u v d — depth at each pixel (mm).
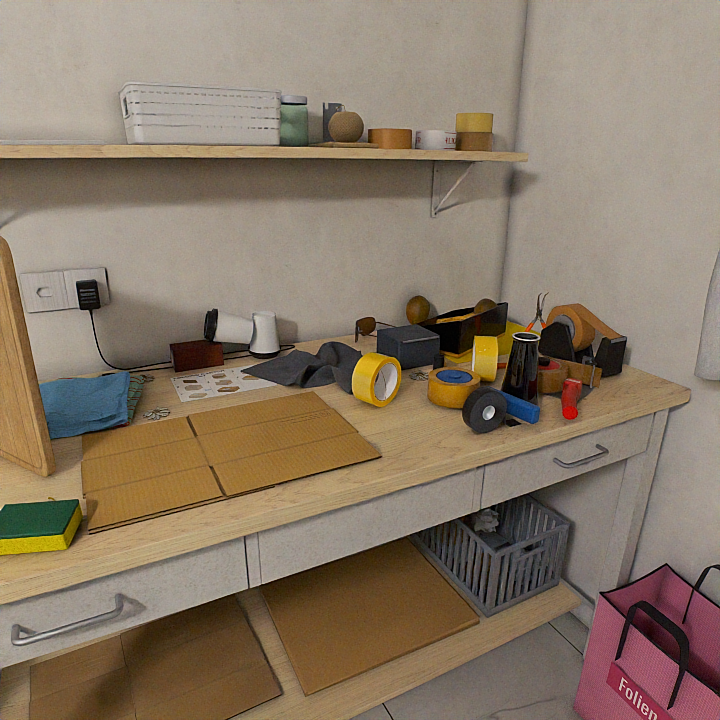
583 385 1225
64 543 687
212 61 1199
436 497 985
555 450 1103
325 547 899
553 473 1125
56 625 718
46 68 1063
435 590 1544
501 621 1455
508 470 1053
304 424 1021
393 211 1531
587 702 1359
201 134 1051
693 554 1326
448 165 1567
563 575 1750
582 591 1684
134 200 1216
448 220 1626
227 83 1228
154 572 763
